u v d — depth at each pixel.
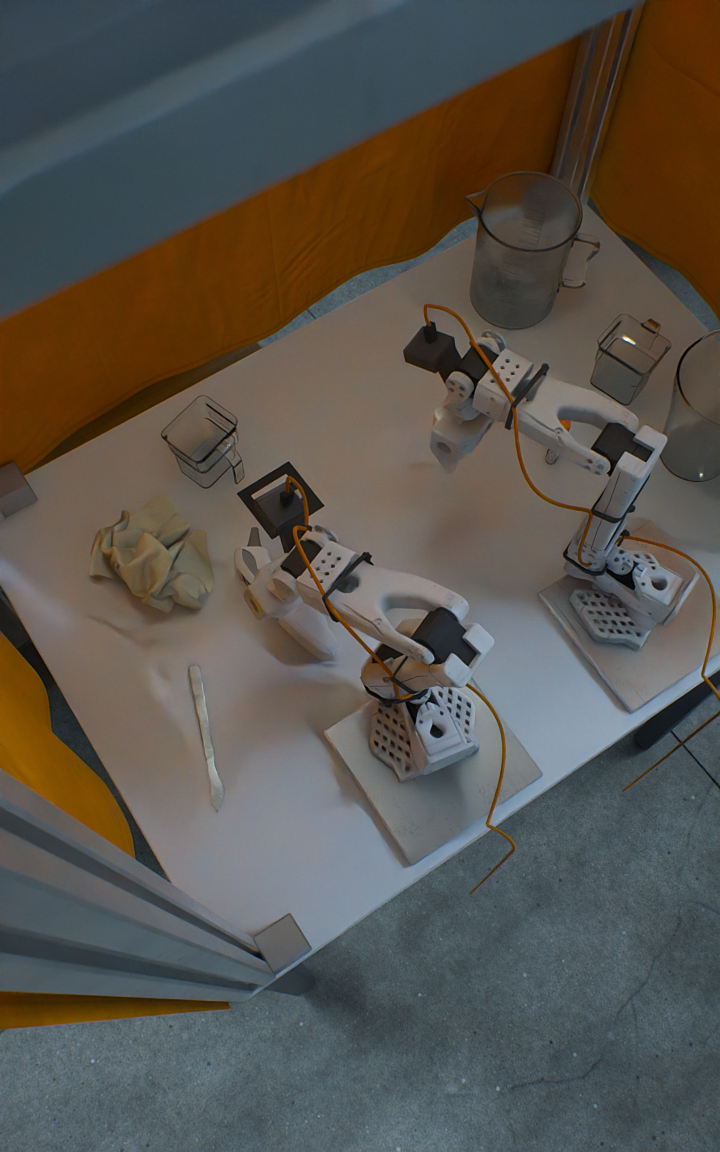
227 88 0.078
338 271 1.173
